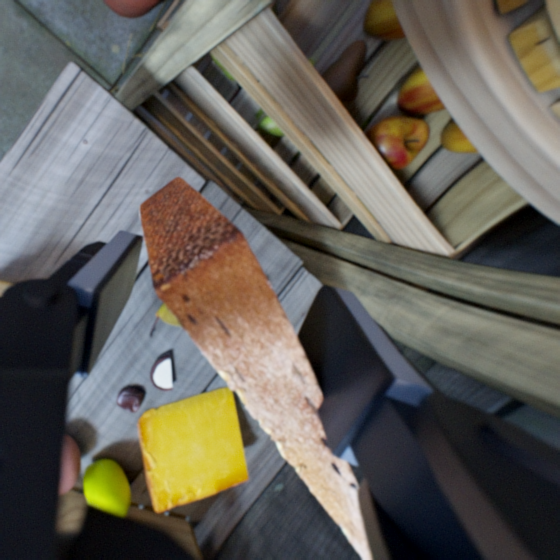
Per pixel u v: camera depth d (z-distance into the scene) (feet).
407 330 1.481
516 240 1.640
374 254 1.651
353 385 0.201
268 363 0.221
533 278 1.207
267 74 1.127
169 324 1.362
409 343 1.565
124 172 1.212
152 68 1.387
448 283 1.331
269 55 1.032
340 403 0.209
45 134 1.106
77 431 1.486
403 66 1.338
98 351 0.234
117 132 1.166
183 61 1.160
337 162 1.329
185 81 1.597
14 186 1.125
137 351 1.453
